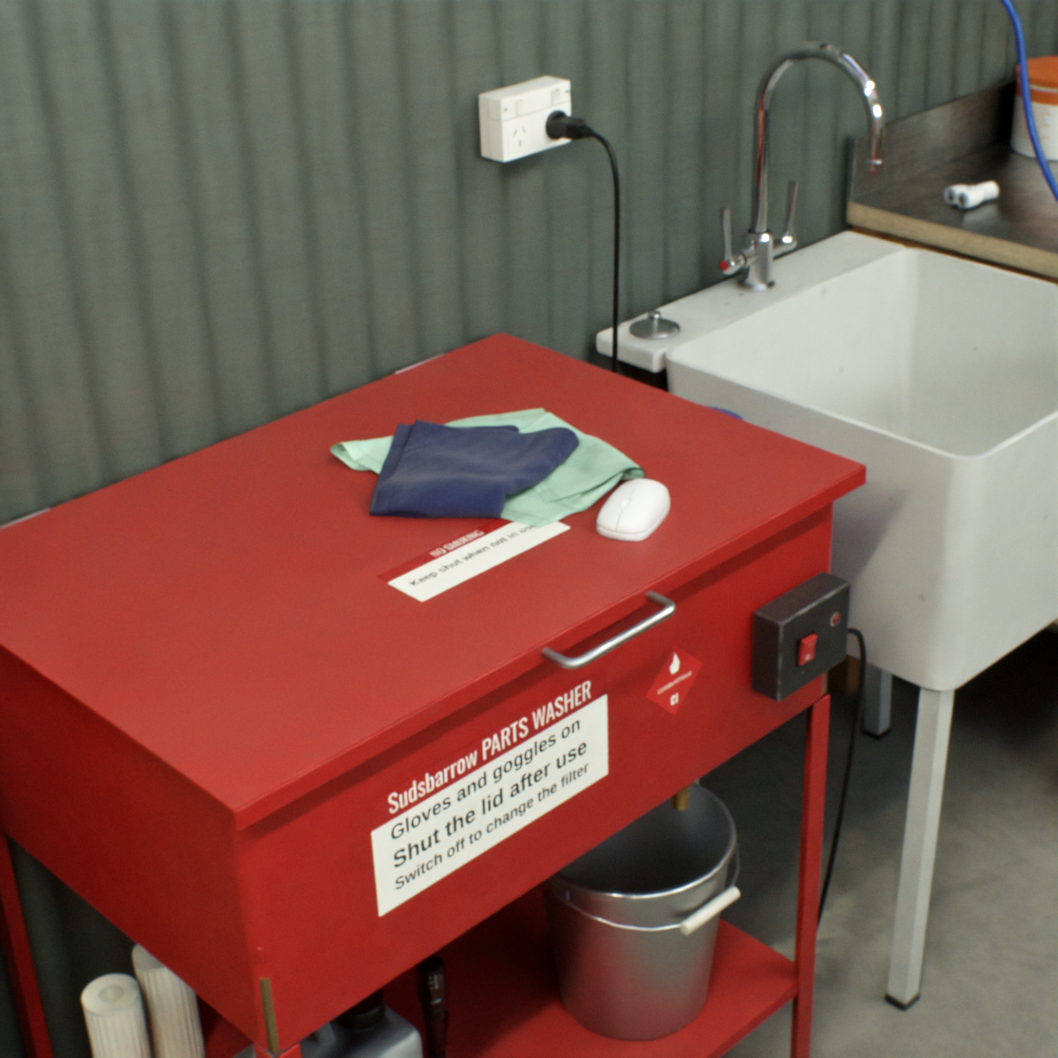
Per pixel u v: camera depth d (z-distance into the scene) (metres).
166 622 1.686
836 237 2.730
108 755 1.613
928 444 2.766
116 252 1.879
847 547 2.244
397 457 1.957
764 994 2.238
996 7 2.897
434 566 1.761
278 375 2.103
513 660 1.612
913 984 2.478
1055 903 2.669
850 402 2.690
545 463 1.902
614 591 1.708
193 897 1.589
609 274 2.445
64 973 2.154
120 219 1.868
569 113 2.220
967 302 2.636
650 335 2.398
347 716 1.538
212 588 1.739
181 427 2.027
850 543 2.237
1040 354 2.574
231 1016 1.623
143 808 1.599
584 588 1.715
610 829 1.844
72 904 2.146
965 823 2.843
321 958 1.591
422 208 2.177
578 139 2.181
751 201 2.501
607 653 1.742
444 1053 2.110
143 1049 2.062
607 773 1.807
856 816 2.868
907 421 2.780
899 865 2.758
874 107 2.296
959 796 2.905
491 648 1.626
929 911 2.663
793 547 1.913
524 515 1.844
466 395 2.122
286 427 2.059
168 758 1.492
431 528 1.832
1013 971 2.545
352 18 2.010
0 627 1.688
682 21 2.386
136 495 1.920
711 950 2.168
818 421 2.191
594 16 2.275
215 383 2.034
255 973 1.555
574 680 1.718
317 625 1.672
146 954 2.090
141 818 1.610
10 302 1.816
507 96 2.147
